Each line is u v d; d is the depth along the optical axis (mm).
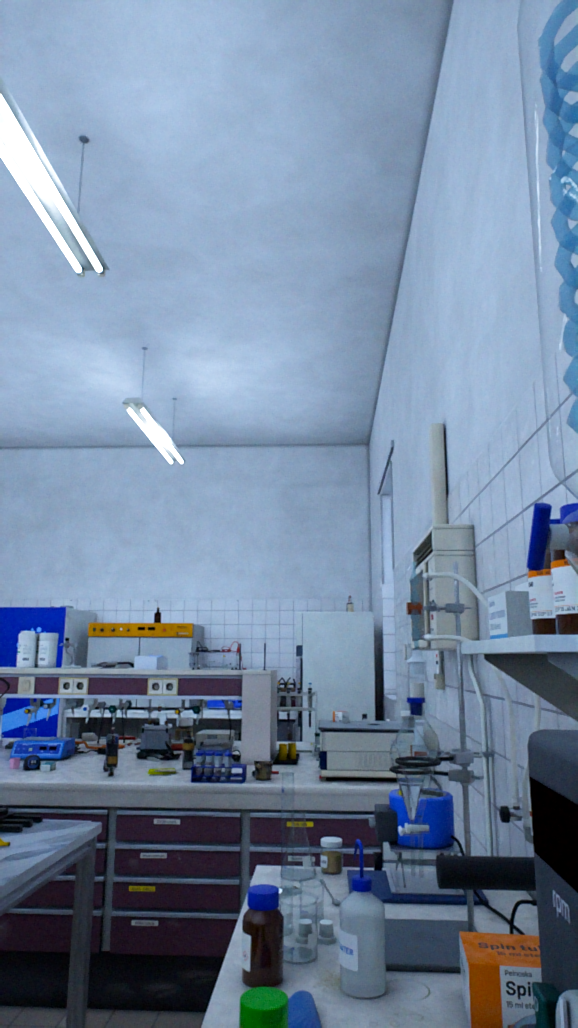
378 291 4548
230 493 7765
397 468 4631
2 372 5887
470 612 2125
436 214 2939
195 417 6966
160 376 5951
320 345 5341
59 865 2037
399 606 4470
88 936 2219
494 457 1907
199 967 2833
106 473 7890
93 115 3081
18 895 1784
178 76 2871
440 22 2620
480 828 2105
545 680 1191
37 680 3586
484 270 2050
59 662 6550
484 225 2048
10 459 7986
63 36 2689
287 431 7381
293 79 2883
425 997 1077
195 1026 2693
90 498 7839
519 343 1681
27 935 2813
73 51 2756
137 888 2828
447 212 2672
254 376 5939
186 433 7467
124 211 3745
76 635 6911
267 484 7764
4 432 7471
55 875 1986
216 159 3350
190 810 2896
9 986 2855
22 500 7876
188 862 2839
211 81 2895
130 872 2842
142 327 5066
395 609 4732
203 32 2668
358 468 7748
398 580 4522
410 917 1409
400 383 4416
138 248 4085
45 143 3252
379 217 3783
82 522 7785
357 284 4464
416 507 3649
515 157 1709
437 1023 1001
